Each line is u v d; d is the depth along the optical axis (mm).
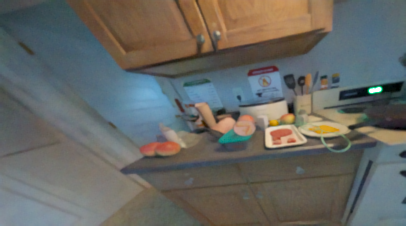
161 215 1062
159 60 478
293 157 405
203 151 466
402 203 502
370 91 759
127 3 388
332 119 590
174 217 1022
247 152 398
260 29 423
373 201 500
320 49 694
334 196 551
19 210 766
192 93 840
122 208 1215
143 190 1440
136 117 1361
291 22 412
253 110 619
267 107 606
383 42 674
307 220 712
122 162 1229
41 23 978
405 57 714
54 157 920
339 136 405
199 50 459
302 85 778
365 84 738
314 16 403
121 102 1258
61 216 899
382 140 336
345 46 685
